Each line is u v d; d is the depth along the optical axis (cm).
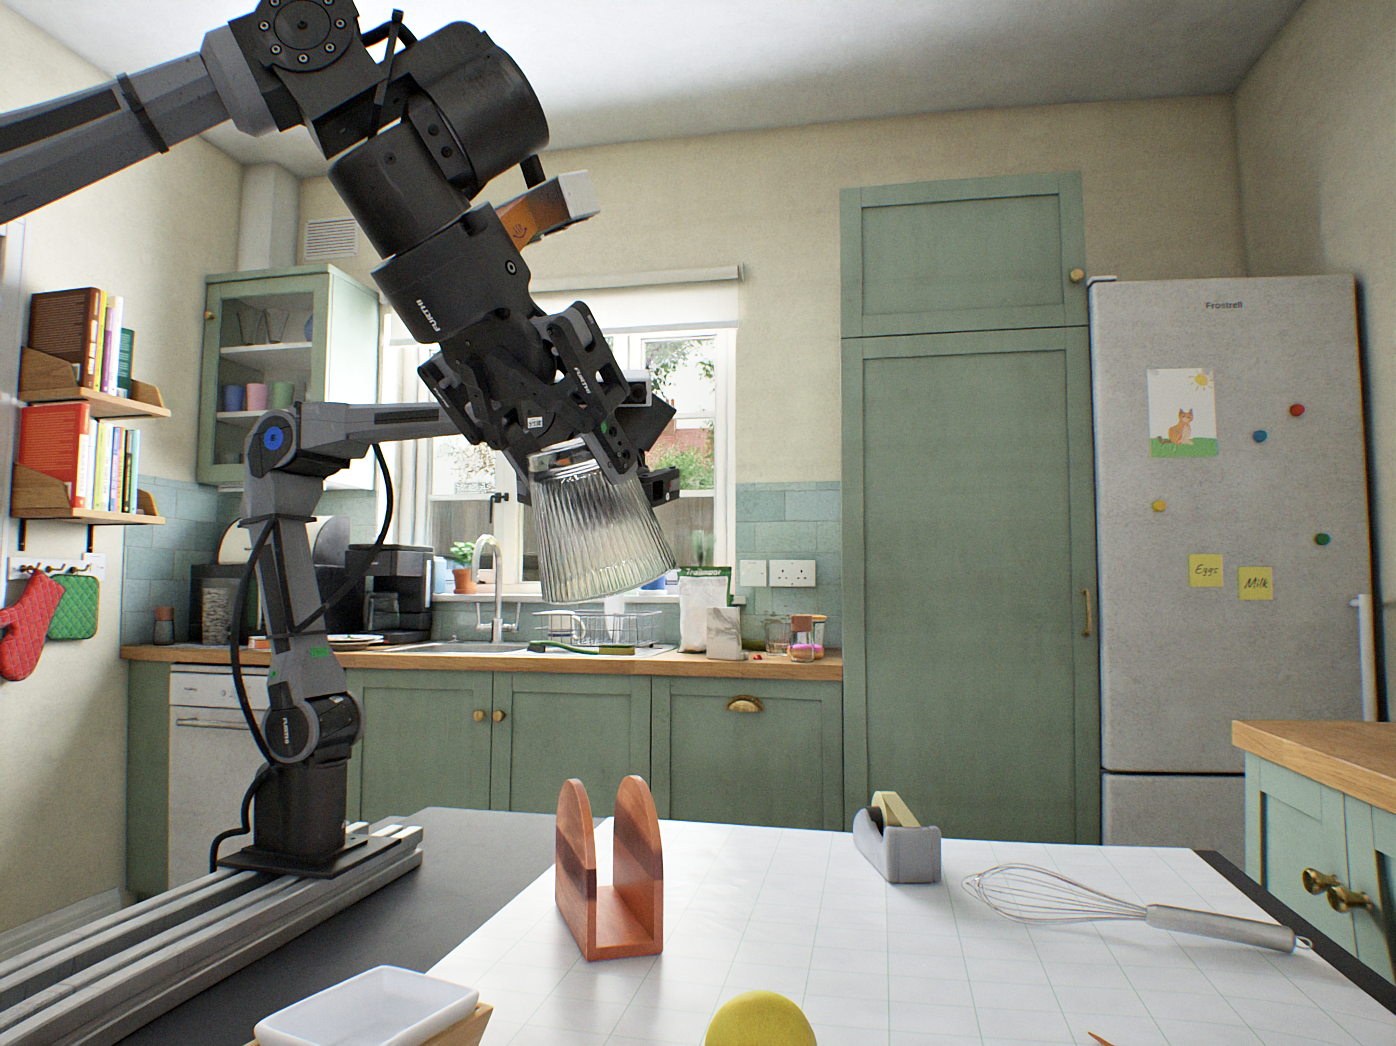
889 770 223.6
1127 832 205.6
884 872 95.1
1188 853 102.8
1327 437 202.1
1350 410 201.4
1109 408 213.2
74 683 256.4
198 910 75.0
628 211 314.2
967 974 71.2
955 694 221.5
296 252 341.5
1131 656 208.3
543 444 81.8
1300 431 203.5
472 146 45.7
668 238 310.3
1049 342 222.0
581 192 50.8
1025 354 223.8
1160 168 277.2
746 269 303.6
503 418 56.7
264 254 326.4
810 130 302.3
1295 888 116.7
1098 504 214.1
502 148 46.7
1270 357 206.0
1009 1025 62.2
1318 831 110.7
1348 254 209.6
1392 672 194.1
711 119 300.0
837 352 294.9
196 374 308.4
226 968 68.7
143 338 284.3
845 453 230.7
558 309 316.0
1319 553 200.8
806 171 301.6
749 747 233.3
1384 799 91.9
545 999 66.9
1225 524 205.8
